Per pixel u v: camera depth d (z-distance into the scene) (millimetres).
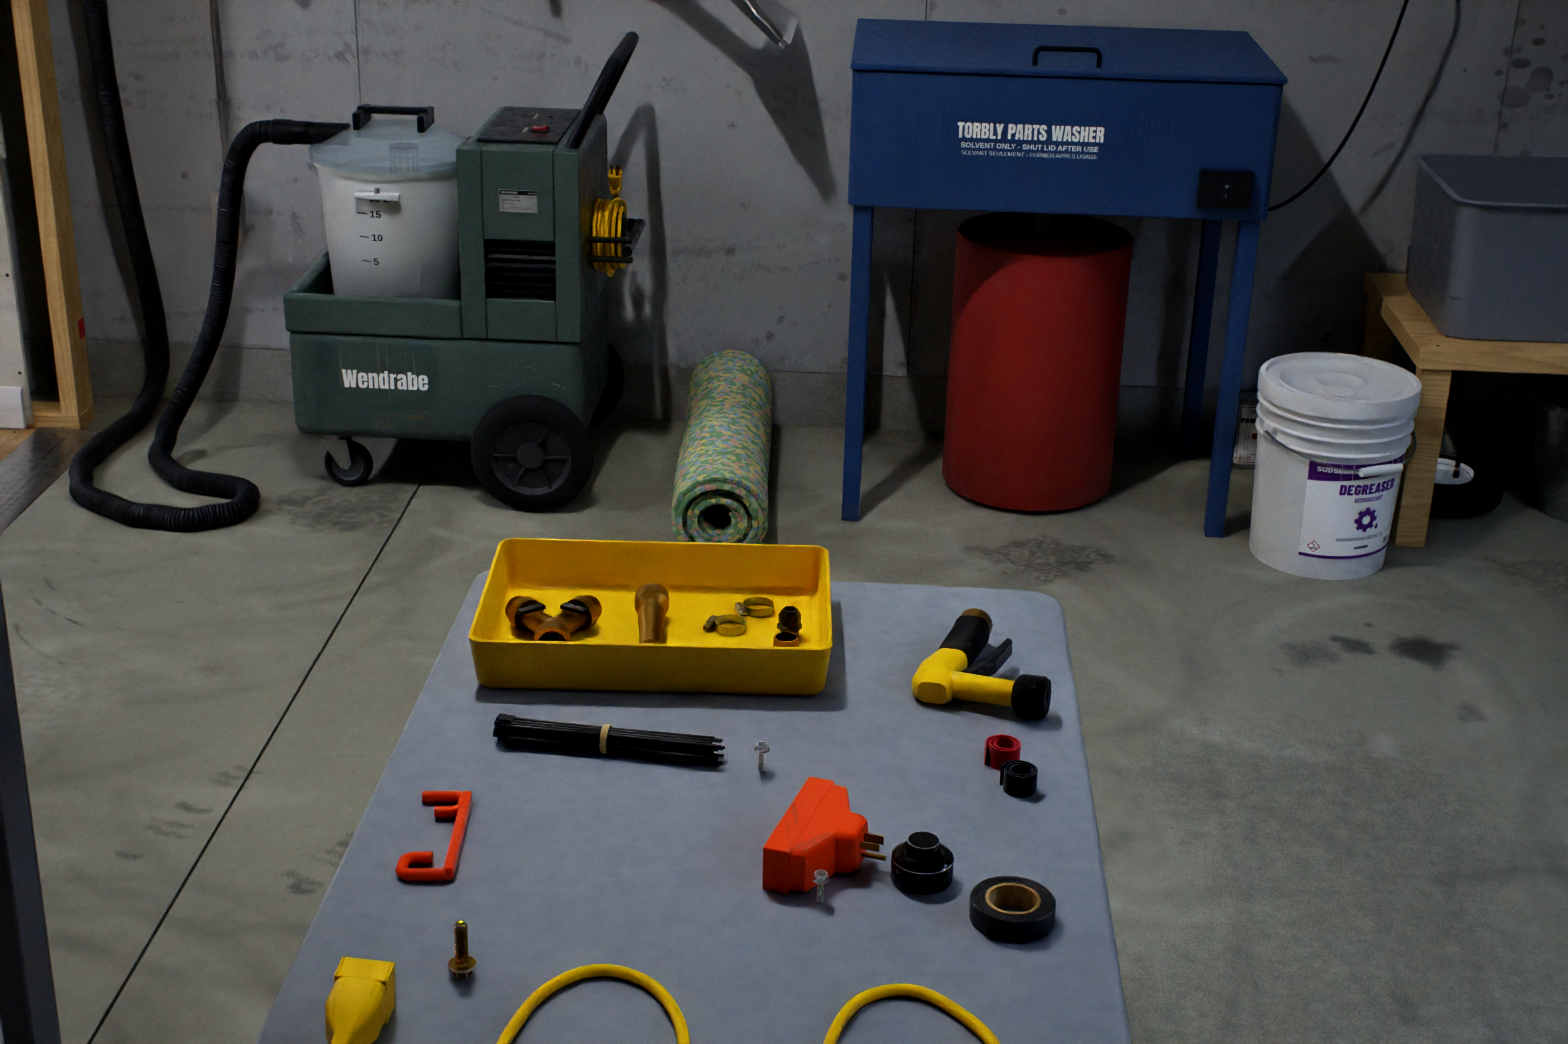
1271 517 4038
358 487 4331
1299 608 3899
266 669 3565
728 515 4037
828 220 4552
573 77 4462
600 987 1520
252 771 3247
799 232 4566
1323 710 3524
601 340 4412
